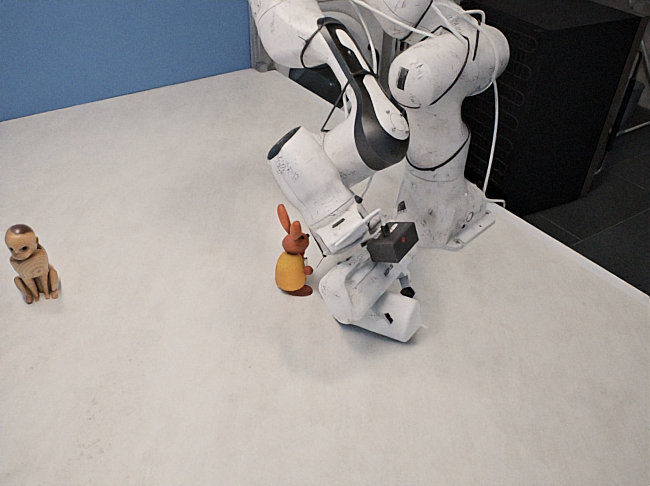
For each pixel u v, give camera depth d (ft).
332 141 2.871
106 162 4.499
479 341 3.034
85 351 2.941
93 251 3.601
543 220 8.094
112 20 5.139
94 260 3.530
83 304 3.218
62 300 3.241
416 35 3.267
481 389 2.782
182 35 5.569
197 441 2.533
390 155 2.743
